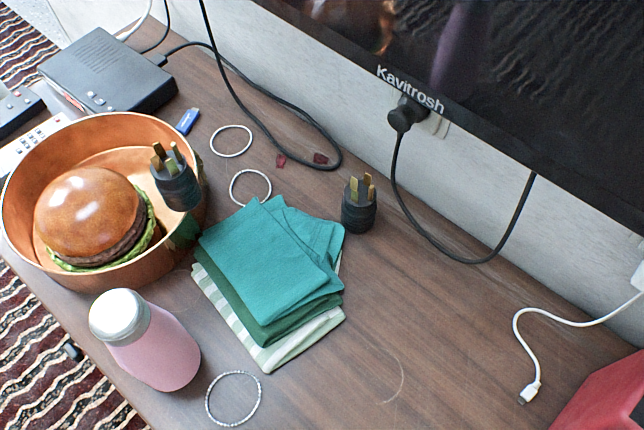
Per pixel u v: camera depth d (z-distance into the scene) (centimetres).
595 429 40.6
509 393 53.3
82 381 105.0
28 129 72.7
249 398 53.4
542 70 30.4
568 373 54.3
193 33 84.9
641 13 24.5
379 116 64.1
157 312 44.6
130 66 74.0
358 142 71.9
